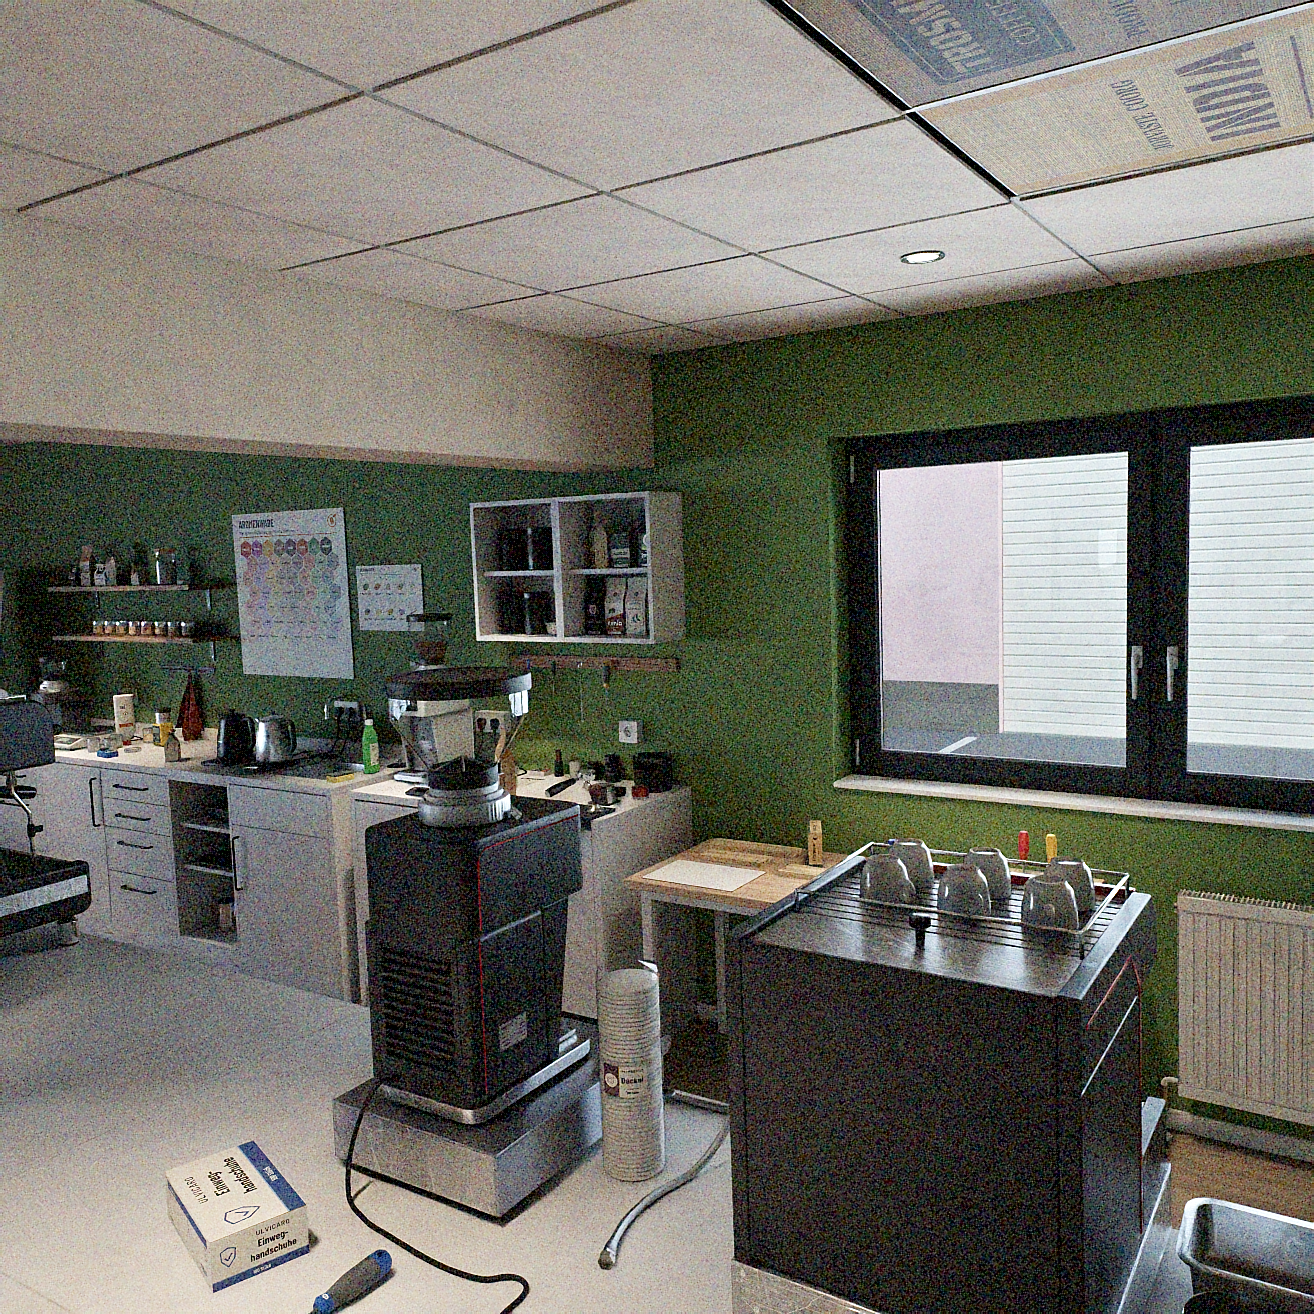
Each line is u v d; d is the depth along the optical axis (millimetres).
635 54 1645
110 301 2462
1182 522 3415
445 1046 1614
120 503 6090
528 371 3625
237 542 5594
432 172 2116
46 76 1665
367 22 1521
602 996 1640
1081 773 3646
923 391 3671
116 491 6098
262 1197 1531
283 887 4741
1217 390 3219
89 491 6230
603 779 4495
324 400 2946
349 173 2108
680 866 3873
